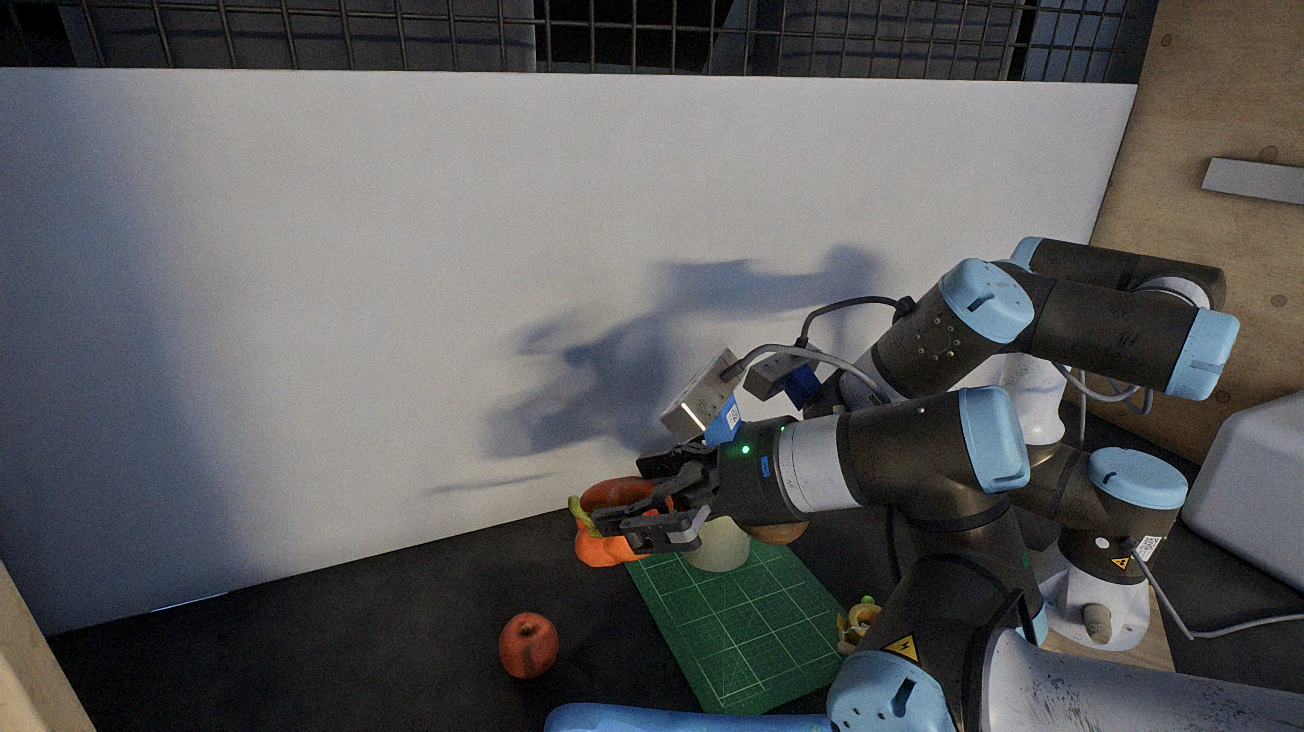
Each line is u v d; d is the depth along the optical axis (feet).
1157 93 3.387
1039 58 4.144
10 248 1.817
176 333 2.076
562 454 2.898
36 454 2.051
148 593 2.383
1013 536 1.203
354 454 2.493
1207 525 2.840
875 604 2.525
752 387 1.773
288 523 2.497
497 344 2.552
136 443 2.159
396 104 2.068
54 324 1.932
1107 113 3.457
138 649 2.261
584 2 6.418
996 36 3.347
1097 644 2.297
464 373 2.544
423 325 2.399
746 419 3.280
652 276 2.715
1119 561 2.208
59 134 1.762
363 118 2.046
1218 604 2.554
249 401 2.254
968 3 2.857
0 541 2.109
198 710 2.054
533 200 2.377
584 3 6.430
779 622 2.420
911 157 3.026
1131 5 3.579
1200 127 3.246
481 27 2.364
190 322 2.079
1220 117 3.161
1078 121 3.390
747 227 2.810
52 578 2.223
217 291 2.075
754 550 2.779
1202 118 3.231
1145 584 2.271
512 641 2.122
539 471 2.885
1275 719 0.717
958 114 3.036
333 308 2.243
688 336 2.918
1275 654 2.335
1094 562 2.260
